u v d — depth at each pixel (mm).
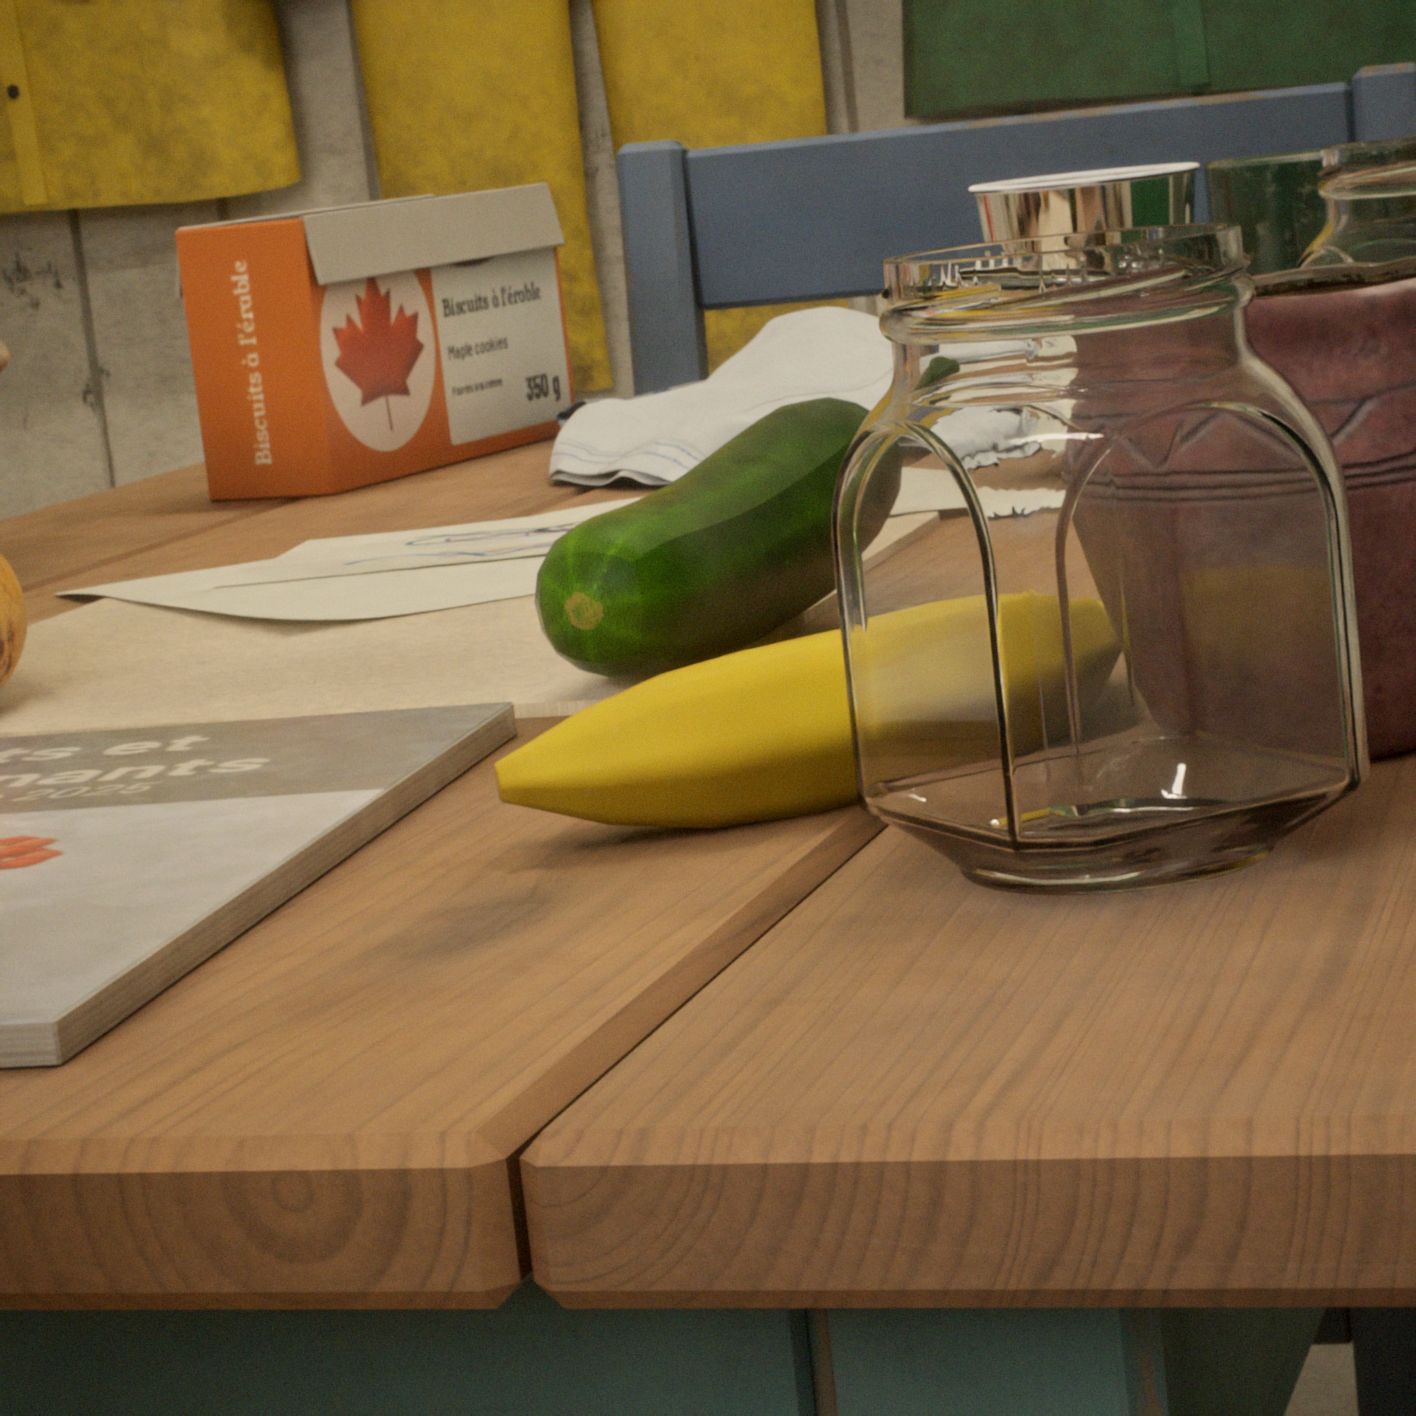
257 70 3017
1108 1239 479
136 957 604
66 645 1047
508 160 2962
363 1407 587
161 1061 565
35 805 760
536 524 1253
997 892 620
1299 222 1308
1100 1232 479
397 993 594
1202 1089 490
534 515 1294
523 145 2960
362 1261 512
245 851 686
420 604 1050
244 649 999
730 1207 494
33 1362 604
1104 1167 477
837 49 2953
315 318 1434
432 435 1509
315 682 923
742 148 1794
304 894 680
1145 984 548
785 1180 491
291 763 778
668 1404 572
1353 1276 470
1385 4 2721
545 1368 577
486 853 700
